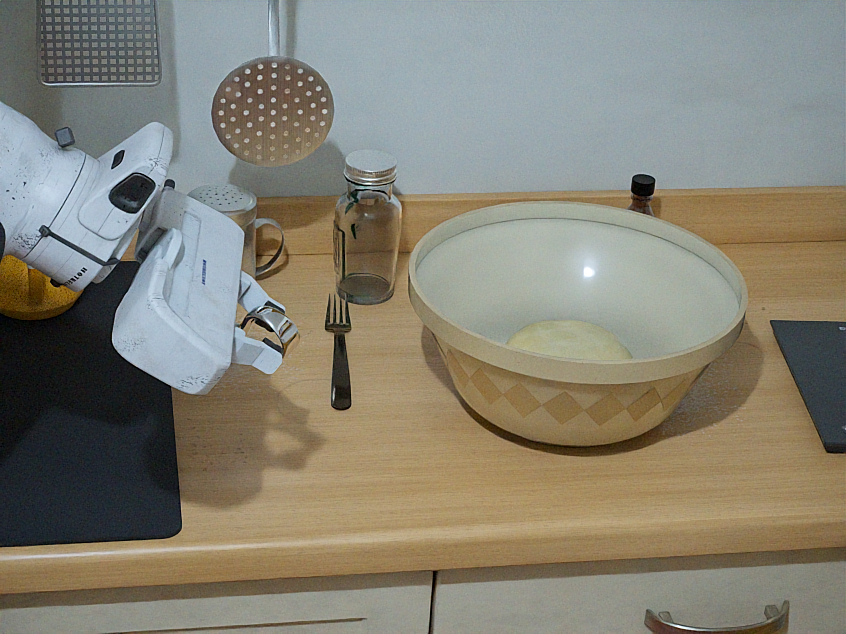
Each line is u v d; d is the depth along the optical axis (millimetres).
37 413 1549
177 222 1325
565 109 1825
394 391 1622
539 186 1864
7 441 1510
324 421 1573
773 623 1537
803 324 1740
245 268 1742
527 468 1527
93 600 1440
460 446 1551
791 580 1550
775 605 1562
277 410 1584
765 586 1549
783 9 1808
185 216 1346
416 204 1831
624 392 1458
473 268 1645
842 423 1588
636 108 1837
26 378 1597
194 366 1220
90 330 1675
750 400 1643
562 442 1516
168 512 1436
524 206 1666
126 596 1443
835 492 1522
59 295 1675
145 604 1450
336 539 1430
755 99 1854
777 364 1703
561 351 1554
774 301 1811
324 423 1570
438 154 1827
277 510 1455
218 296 1282
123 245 1253
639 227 1664
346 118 1790
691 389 1654
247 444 1535
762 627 1531
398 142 1813
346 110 1786
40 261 1244
